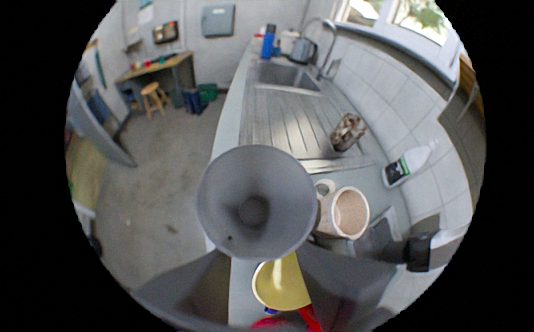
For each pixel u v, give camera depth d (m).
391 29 0.219
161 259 0.378
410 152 0.203
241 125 0.302
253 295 0.089
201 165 1.035
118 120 0.739
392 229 0.169
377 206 0.228
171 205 0.724
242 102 0.368
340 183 0.258
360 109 0.512
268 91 0.448
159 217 0.613
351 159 0.310
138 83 0.897
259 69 0.721
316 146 0.320
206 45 1.122
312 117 0.399
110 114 0.577
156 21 0.520
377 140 0.416
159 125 1.169
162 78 1.258
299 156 0.289
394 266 0.089
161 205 0.684
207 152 1.134
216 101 1.651
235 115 0.326
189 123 1.302
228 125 0.298
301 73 0.760
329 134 0.364
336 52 0.623
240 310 0.059
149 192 0.697
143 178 0.742
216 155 0.241
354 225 0.145
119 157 0.567
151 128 1.106
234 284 0.098
